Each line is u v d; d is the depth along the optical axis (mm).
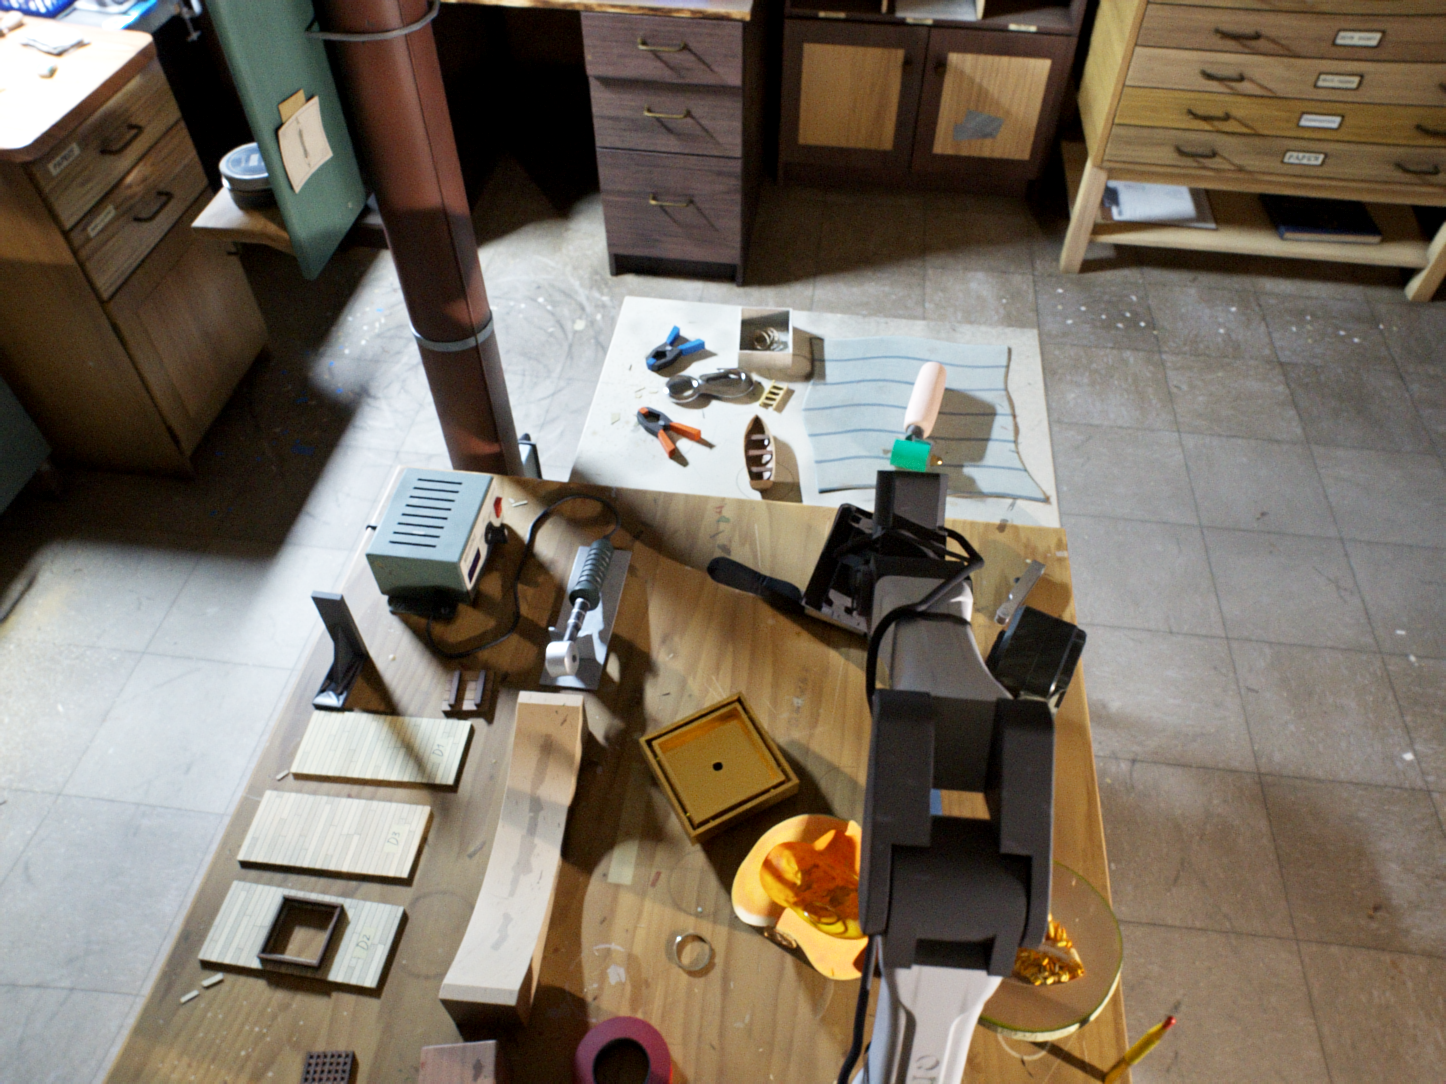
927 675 567
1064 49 2789
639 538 1176
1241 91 2472
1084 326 2757
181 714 1928
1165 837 1803
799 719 1022
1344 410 2553
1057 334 2733
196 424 2280
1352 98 2455
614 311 2767
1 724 1906
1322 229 2826
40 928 1664
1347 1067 1563
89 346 2049
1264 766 1898
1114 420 2514
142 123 2009
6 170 1764
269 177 889
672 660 1066
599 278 2864
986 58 2828
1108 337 2728
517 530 1181
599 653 1067
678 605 1113
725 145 2526
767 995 850
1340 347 2717
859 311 2787
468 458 1292
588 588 1067
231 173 937
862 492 1259
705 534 1182
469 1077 736
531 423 2471
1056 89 2871
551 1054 818
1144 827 1815
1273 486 2375
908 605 640
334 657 1025
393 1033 825
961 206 3138
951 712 547
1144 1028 1594
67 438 2264
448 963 863
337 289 2805
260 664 2005
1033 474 1284
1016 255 2971
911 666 584
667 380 1374
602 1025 815
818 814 872
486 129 3117
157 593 2113
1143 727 1948
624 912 893
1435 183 2586
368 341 2661
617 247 2776
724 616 1105
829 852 849
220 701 1948
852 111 2980
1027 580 1125
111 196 1943
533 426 2464
